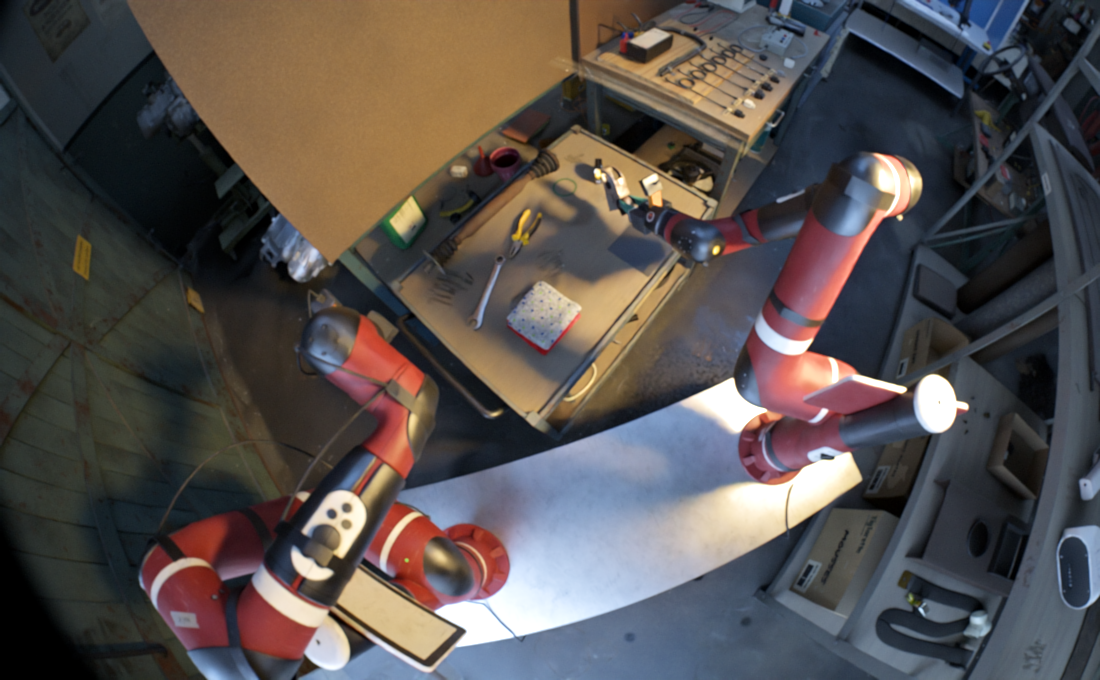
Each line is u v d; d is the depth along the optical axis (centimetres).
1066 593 20.8
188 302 145.0
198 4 29.8
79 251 62.1
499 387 92.8
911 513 72.3
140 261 114.6
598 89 129.0
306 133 63.0
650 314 146.4
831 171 50.4
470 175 177.9
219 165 150.6
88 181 80.3
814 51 130.9
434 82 84.2
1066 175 78.1
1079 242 61.6
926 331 134.3
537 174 119.9
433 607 46.5
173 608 11.5
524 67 106.5
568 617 69.8
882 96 270.9
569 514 83.7
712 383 153.3
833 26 157.9
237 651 12.5
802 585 97.1
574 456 91.3
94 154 89.3
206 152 138.8
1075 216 66.2
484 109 104.1
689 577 75.5
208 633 12.1
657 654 97.5
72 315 48.2
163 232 158.6
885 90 277.1
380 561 46.2
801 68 122.4
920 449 103.9
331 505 28.4
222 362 143.3
